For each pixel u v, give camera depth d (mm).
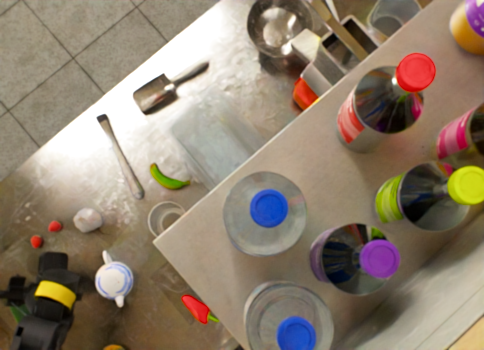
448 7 873
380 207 777
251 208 563
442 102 856
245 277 821
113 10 2420
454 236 828
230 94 1568
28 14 2411
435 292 674
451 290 638
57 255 1214
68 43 2400
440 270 735
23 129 2354
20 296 1228
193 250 824
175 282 1507
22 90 2373
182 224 828
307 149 844
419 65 593
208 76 1573
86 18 2414
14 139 2349
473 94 858
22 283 1244
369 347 683
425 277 759
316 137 846
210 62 1577
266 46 1576
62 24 2409
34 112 2363
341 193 837
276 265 824
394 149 846
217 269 821
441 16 872
